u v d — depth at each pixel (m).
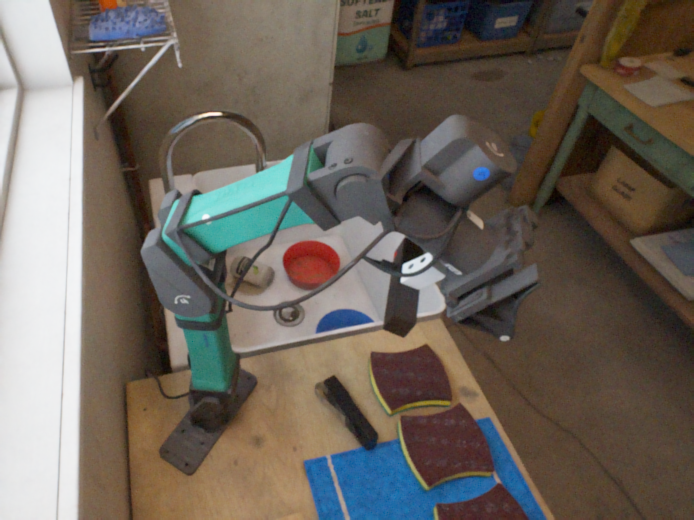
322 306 1.501
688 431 1.869
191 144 1.693
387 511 0.816
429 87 3.441
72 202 0.756
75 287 0.650
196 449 0.872
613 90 1.964
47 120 0.898
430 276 0.569
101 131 1.297
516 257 0.495
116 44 1.287
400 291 0.575
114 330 0.967
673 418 1.898
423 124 3.150
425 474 0.830
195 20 1.423
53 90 0.964
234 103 1.626
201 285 0.600
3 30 0.886
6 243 0.700
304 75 1.616
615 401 1.936
